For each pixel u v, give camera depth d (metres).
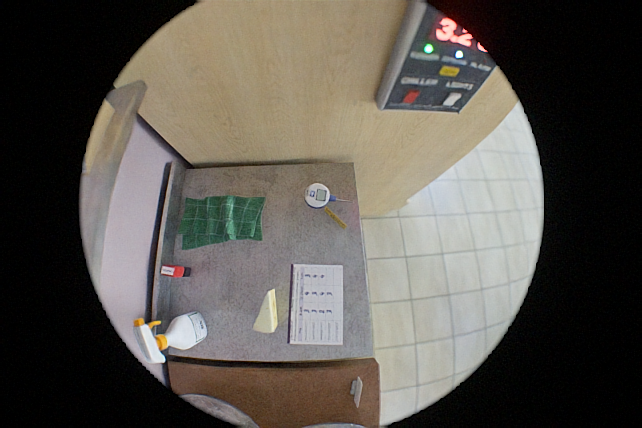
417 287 1.375
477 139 0.601
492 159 1.705
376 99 0.435
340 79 0.400
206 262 0.578
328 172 0.669
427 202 1.569
